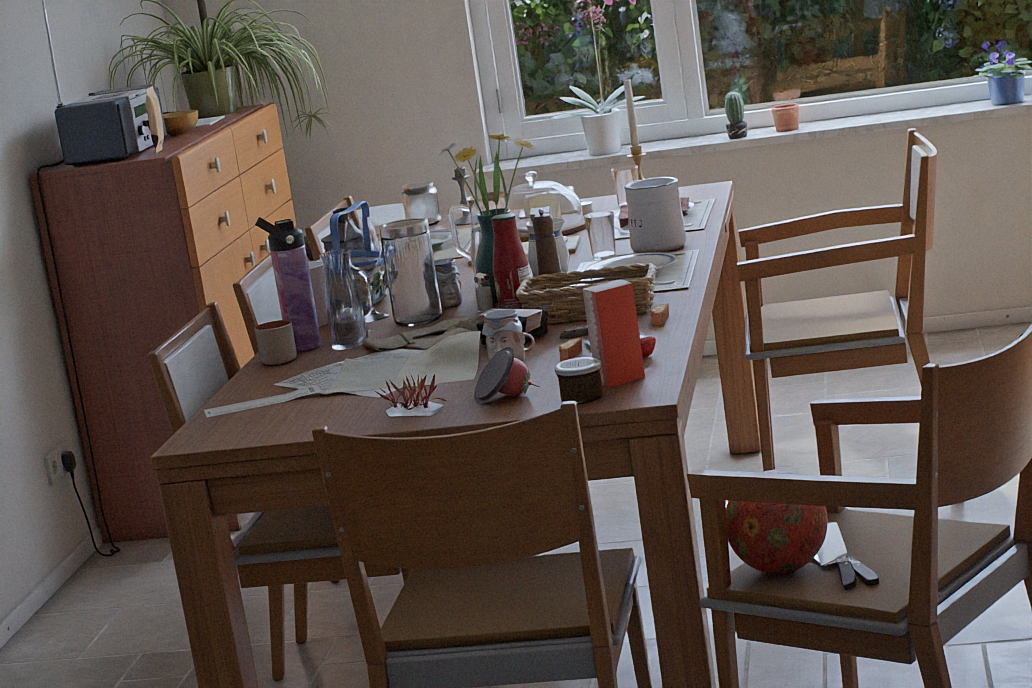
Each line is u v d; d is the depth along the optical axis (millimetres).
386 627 3589
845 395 6220
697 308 4274
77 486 5764
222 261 5817
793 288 6826
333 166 6953
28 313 5554
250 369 4336
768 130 6695
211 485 3789
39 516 5487
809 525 3480
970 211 6673
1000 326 6728
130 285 5657
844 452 5682
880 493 3260
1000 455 3315
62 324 5717
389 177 6934
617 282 3777
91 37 6224
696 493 3499
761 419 5154
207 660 3867
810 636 3446
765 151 6722
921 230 4987
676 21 6726
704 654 3713
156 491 5805
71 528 5691
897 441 5707
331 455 3332
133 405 5748
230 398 4115
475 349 4097
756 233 5452
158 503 5814
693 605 3692
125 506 5832
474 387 3914
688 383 3887
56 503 5608
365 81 6861
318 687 4594
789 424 6014
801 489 3338
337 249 4663
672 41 6745
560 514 3311
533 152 6909
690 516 3670
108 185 5591
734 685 3580
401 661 3480
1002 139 6599
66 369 5773
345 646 4814
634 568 3752
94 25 6259
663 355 3938
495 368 3795
